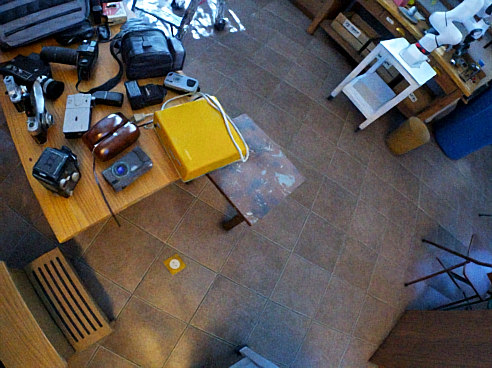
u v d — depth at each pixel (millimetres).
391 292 1593
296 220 1567
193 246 1324
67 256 1032
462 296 1816
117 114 840
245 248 1406
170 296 1195
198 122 922
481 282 1315
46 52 821
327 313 1403
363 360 1349
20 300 652
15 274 749
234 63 1903
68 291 874
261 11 2329
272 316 1307
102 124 797
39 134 748
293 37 2299
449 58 1687
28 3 738
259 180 1141
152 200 1344
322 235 1585
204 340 1159
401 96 1578
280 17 2390
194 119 922
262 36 2152
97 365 956
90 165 838
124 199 837
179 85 1020
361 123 2112
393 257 1705
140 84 1019
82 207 781
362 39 2162
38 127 725
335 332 1372
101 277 1123
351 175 1847
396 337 1385
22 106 785
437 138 2452
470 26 1364
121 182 801
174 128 884
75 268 1096
